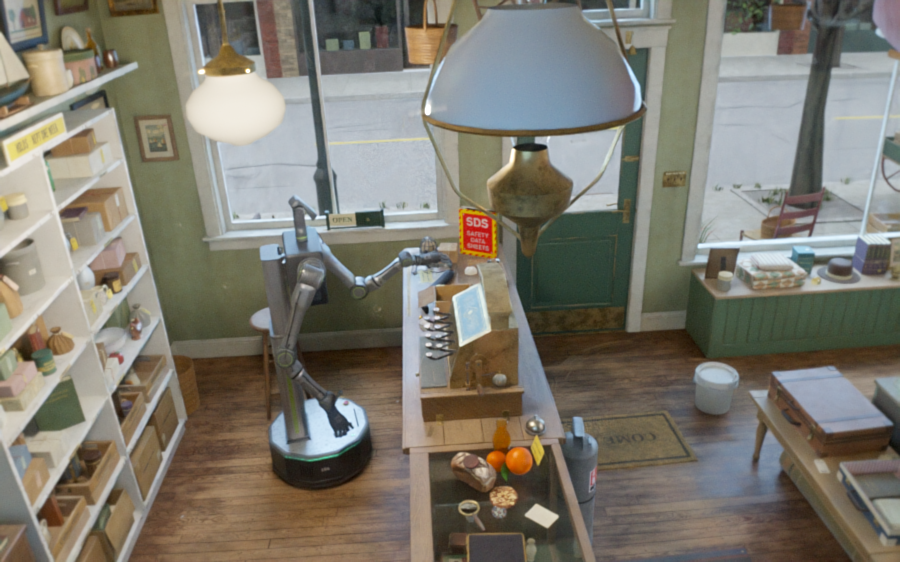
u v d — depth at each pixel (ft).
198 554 11.622
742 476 12.766
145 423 12.499
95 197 11.810
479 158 15.635
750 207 25.460
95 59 12.355
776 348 16.417
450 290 12.684
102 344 11.504
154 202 15.708
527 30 3.331
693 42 14.787
